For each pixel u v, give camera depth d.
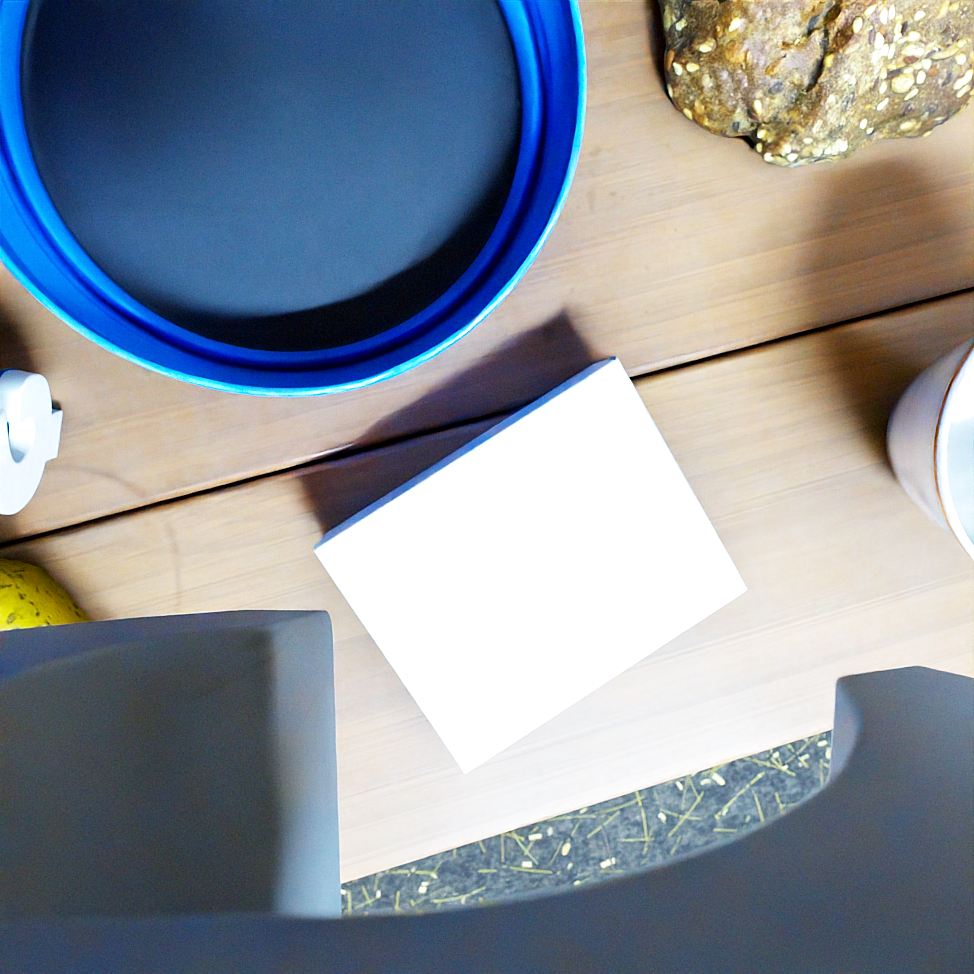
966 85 0.268
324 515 0.280
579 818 1.288
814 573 0.307
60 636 0.070
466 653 0.266
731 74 0.260
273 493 0.277
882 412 0.302
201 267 0.261
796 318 0.293
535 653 0.269
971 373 0.292
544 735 0.301
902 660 0.316
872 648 0.314
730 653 0.306
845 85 0.257
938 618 0.316
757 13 0.248
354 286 0.268
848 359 0.297
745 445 0.297
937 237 0.296
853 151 0.283
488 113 0.267
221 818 0.079
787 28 0.249
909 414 0.266
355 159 0.261
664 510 0.269
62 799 0.062
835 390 0.298
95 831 0.065
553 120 0.257
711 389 0.292
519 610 0.267
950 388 0.236
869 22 0.246
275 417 0.274
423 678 0.265
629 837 1.304
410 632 0.263
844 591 0.309
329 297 0.267
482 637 0.266
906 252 0.295
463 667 0.267
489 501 0.261
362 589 0.259
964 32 0.259
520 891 1.291
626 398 0.262
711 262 0.286
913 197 0.293
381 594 0.260
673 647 0.303
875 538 0.308
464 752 0.270
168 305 0.262
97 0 0.247
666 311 0.286
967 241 0.298
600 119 0.275
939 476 0.238
